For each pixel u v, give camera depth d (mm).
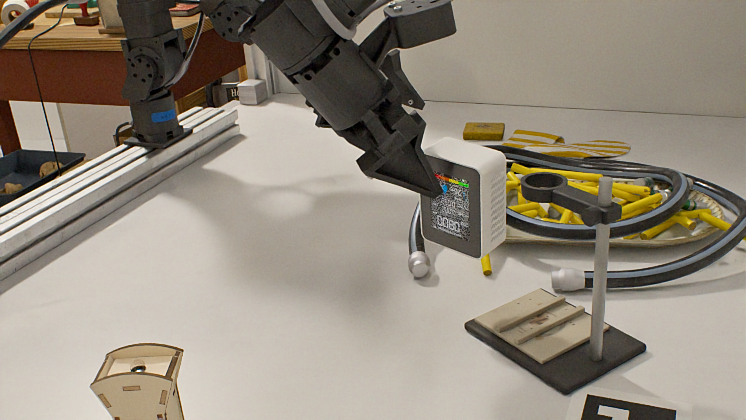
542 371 631
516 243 851
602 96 1233
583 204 591
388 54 999
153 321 756
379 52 610
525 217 799
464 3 1257
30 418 633
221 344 712
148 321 756
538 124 1200
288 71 591
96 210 973
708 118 1173
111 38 1637
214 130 1188
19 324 767
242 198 1015
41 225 894
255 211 975
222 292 798
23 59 1795
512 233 859
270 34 569
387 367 663
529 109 1270
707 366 636
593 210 576
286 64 585
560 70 1242
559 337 665
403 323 723
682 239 795
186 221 962
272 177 1075
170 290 809
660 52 1173
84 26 1781
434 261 827
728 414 582
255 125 1290
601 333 628
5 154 2615
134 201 1031
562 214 862
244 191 1036
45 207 929
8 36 578
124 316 768
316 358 682
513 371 647
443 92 1334
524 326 684
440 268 812
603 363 635
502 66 1275
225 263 855
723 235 764
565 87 1250
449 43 1294
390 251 854
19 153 2618
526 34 1239
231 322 745
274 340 712
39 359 710
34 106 3437
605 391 615
